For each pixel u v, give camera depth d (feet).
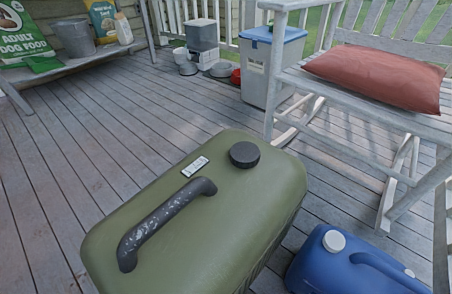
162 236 1.117
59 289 1.885
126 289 0.914
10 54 4.333
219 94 4.642
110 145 3.463
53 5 4.971
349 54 1.944
